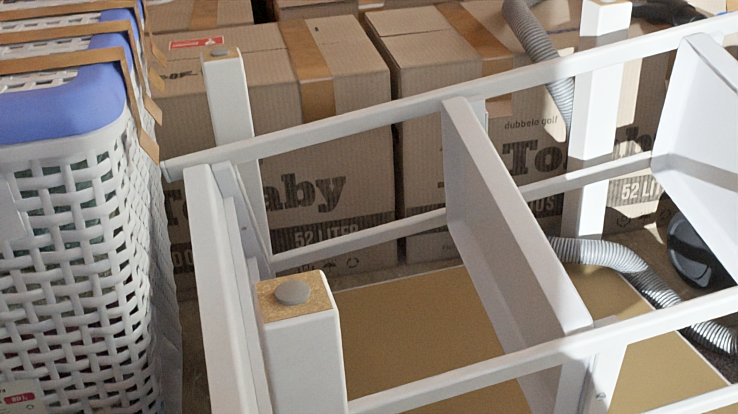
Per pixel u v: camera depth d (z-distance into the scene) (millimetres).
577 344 584
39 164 533
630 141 1179
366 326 1012
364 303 1057
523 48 1086
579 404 709
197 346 1075
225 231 766
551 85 1036
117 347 650
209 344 627
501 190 708
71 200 554
